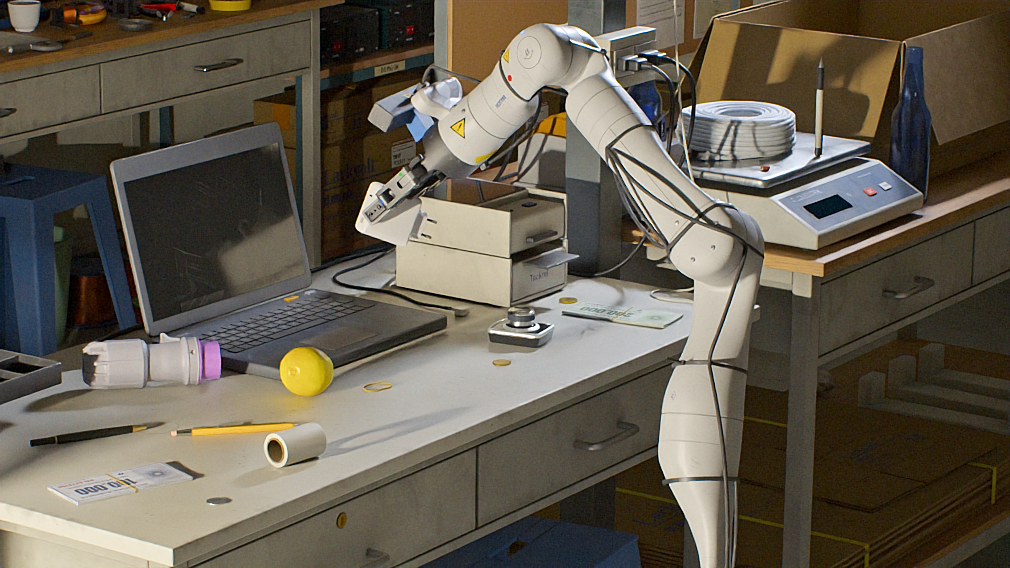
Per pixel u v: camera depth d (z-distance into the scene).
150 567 3.066
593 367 3.642
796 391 4.077
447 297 3.959
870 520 4.467
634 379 3.779
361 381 3.571
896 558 4.467
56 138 6.707
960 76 4.432
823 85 4.142
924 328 6.666
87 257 6.694
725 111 4.227
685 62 8.340
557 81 3.399
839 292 4.106
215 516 3.085
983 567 5.148
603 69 3.389
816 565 4.272
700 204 3.242
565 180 4.094
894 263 4.235
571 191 4.092
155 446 3.313
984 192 4.391
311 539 3.252
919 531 4.523
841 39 4.382
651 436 3.836
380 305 3.849
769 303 4.107
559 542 3.911
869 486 4.600
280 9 6.266
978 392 5.301
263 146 3.876
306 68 6.445
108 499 3.134
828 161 4.162
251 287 3.829
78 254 6.720
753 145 4.125
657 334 3.793
